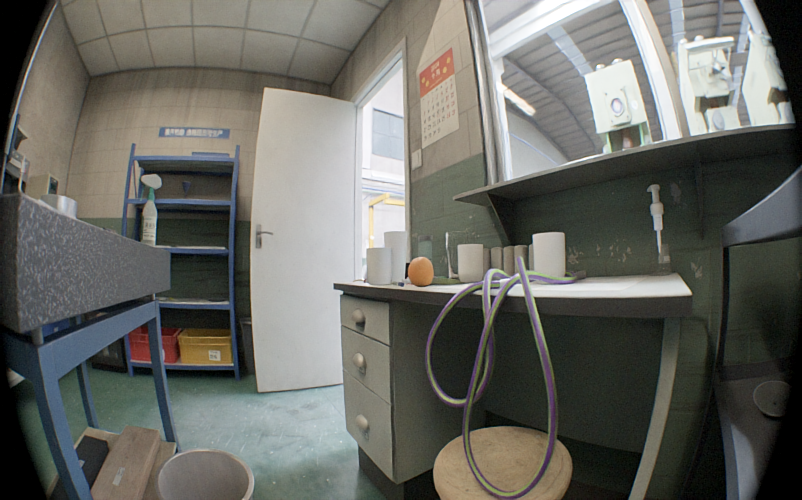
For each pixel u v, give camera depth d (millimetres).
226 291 2345
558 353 787
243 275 2459
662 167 500
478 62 1185
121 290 378
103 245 290
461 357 992
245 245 2485
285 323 2007
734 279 281
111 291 324
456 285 766
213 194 2296
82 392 404
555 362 793
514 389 928
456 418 970
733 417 127
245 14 1719
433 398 910
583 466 675
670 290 236
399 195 11681
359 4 1918
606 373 627
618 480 538
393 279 984
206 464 556
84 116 1160
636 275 587
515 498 331
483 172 1166
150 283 599
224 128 2352
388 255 930
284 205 2049
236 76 2400
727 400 177
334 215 2271
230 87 2368
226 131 2365
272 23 1931
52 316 102
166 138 1955
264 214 1960
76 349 179
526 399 877
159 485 341
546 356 347
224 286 2336
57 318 115
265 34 2038
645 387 501
